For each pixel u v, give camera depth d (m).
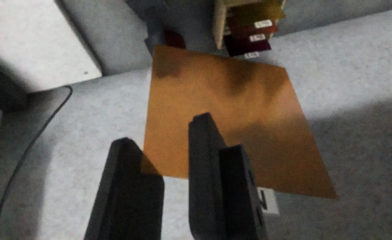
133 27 0.500
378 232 0.397
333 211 0.419
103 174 0.089
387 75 0.508
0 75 0.498
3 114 0.618
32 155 0.556
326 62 0.542
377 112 0.479
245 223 0.065
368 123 0.472
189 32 0.534
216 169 0.076
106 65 0.581
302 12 0.535
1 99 0.516
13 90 0.527
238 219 0.067
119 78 0.611
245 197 0.070
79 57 0.509
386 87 0.497
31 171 0.539
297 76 0.538
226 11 0.433
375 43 0.543
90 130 0.560
